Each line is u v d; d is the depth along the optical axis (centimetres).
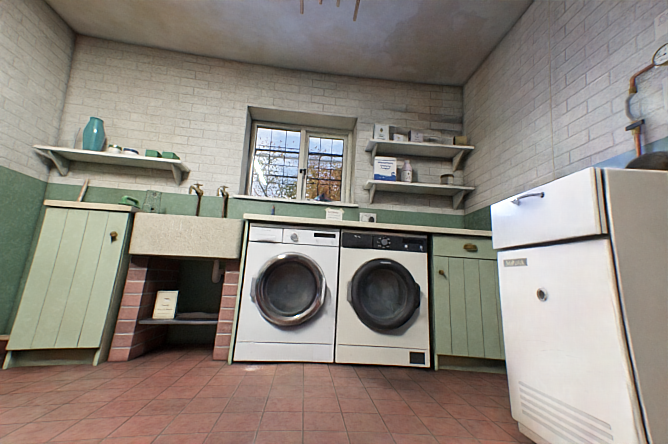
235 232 203.7
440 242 215.4
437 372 196.8
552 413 103.6
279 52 274.9
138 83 277.2
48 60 253.8
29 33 239.5
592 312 91.5
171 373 170.5
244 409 126.9
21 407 131.9
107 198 257.2
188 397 138.3
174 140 271.0
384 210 277.1
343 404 135.8
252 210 265.9
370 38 254.4
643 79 147.8
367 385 161.9
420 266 212.3
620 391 84.4
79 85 272.1
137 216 200.3
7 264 231.1
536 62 212.4
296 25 246.7
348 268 207.4
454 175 289.6
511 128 228.9
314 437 107.5
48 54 253.8
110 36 277.7
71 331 185.7
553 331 103.7
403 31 246.8
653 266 89.1
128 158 246.1
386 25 242.1
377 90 298.4
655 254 89.8
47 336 184.4
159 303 211.6
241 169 273.4
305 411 126.9
